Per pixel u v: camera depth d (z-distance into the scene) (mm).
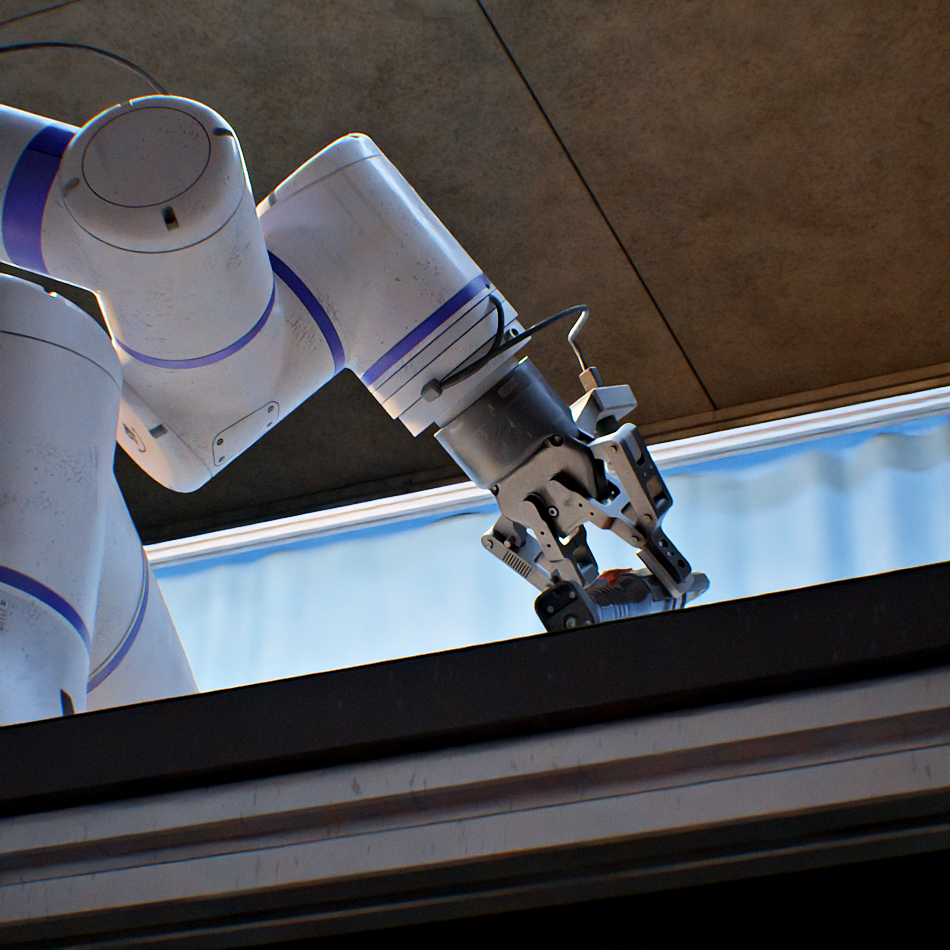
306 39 3371
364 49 3385
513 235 3718
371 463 4247
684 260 3757
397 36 3362
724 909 1053
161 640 1362
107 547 1257
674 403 4074
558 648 921
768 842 892
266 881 929
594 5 3301
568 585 1405
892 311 3848
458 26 3342
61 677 1154
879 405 2483
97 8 3328
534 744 916
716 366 3984
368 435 4176
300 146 3559
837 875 1021
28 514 1174
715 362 3975
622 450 1494
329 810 937
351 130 3527
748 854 893
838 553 2461
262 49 3390
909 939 1077
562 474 1525
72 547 1193
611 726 907
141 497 4358
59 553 1182
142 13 3334
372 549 2687
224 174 1327
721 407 4079
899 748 870
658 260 3758
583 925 1071
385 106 3482
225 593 2730
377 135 3535
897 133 3498
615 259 3759
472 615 2581
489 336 1500
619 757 899
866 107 3454
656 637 907
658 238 3714
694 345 3938
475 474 1528
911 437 2495
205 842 963
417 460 4236
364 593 2658
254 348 1429
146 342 1399
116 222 1316
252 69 3424
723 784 877
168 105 1355
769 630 890
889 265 3751
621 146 3541
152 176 1328
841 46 3352
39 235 1377
